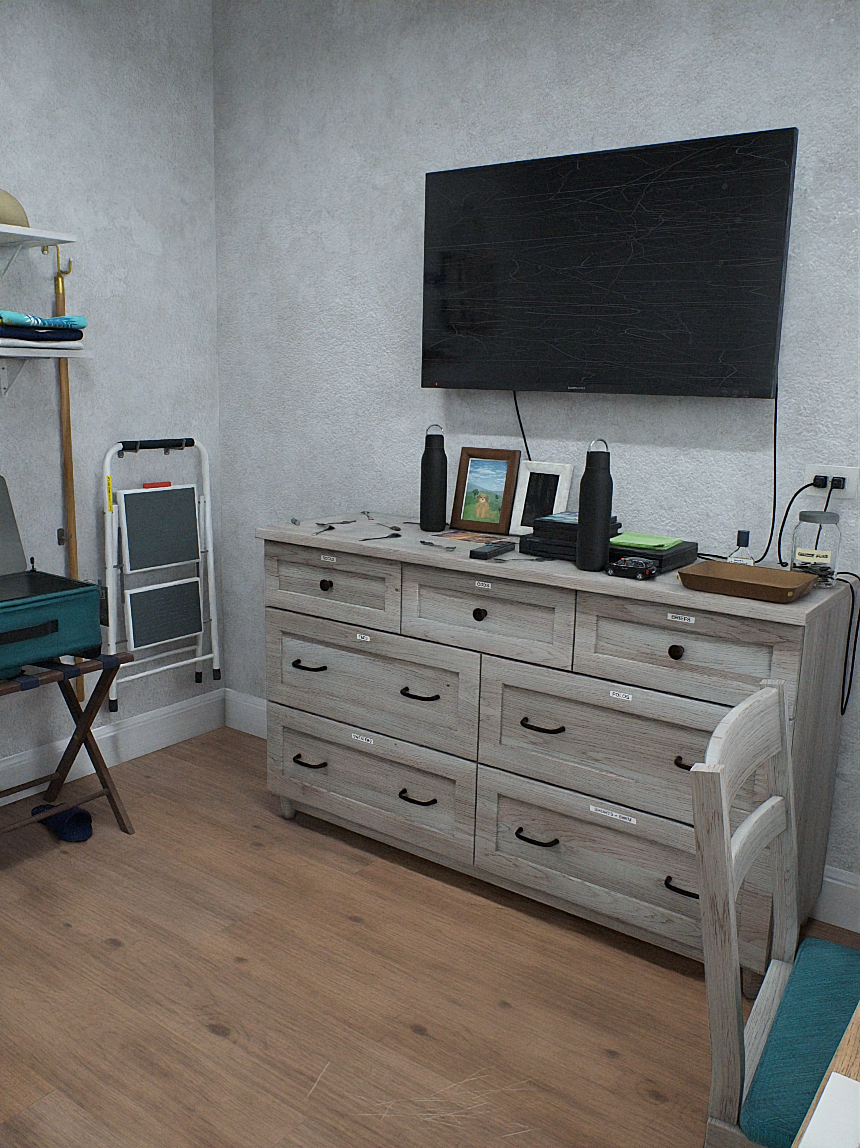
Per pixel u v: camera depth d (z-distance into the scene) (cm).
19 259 265.6
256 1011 194.2
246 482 328.6
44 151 267.0
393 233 277.1
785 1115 110.2
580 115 238.3
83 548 295.4
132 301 297.2
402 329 280.3
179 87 299.9
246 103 302.8
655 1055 183.8
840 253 208.1
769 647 185.0
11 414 270.2
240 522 333.4
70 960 209.3
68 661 296.5
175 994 198.8
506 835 229.3
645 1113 168.9
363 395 292.6
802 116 208.3
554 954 216.1
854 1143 65.9
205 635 340.8
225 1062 179.4
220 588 343.5
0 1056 179.0
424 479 256.5
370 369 289.5
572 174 230.6
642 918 209.9
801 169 210.1
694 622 192.5
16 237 244.9
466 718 230.2
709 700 193.2
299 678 262.9
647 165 219.5
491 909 234.1
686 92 222.2
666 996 201.9
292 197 297.4
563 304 237.2
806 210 210.9
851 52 200.7
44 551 284.6
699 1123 166.8
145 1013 192.6
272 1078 175.5
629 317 227.7
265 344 313.6
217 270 321.5
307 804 270.6
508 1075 177.8
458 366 258.1
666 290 221.4
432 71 261.3
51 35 263.6
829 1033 123.8
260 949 215.4
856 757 222.4
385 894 239.8
